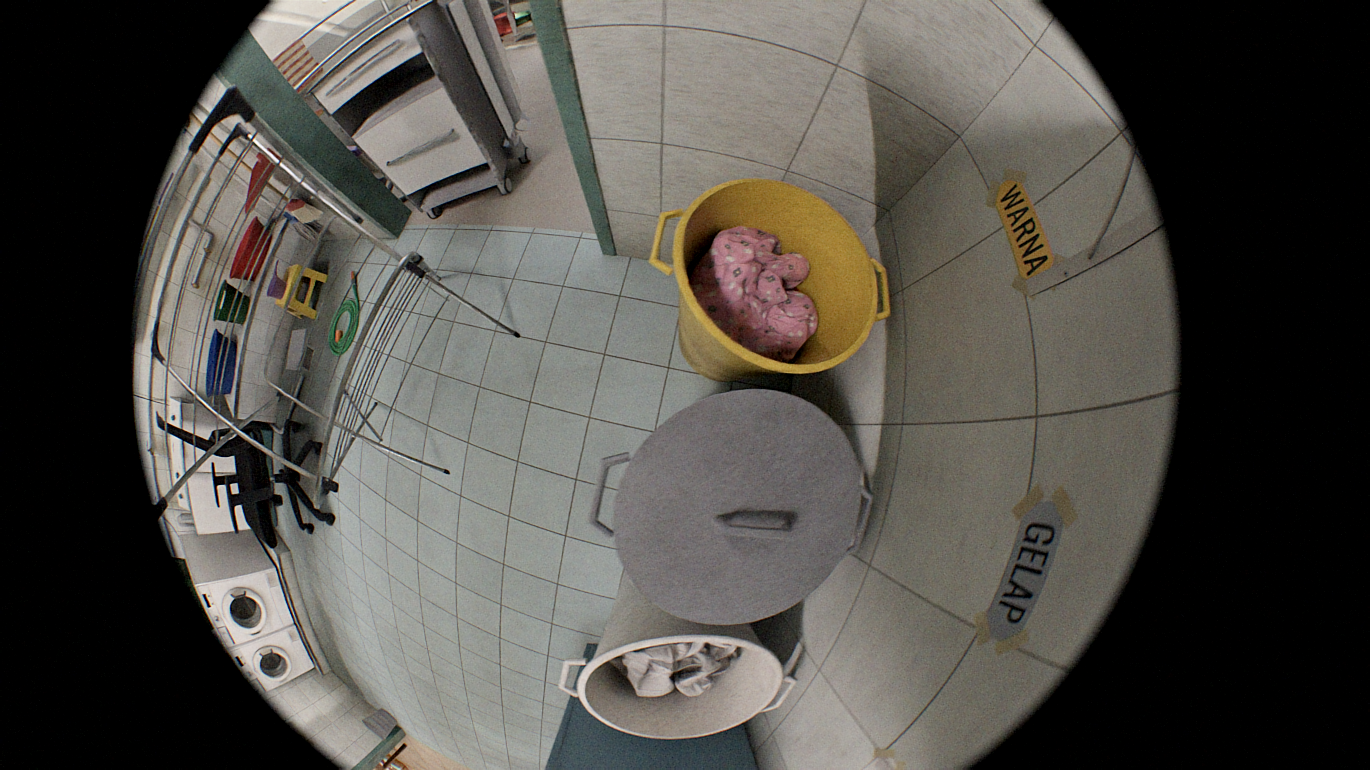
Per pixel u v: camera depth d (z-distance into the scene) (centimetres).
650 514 34.8
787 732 20.4
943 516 23.1
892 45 15.5
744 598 31.8
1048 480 9.3
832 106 30.4
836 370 63.8
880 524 34.8
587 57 30.5
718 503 34.6
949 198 28.4
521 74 132.1
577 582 75.8
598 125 45.7
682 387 89.1
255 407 64.1
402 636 62.2
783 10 17.6
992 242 20.9
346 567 68.1
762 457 35.9
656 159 53.2
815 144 39.2
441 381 89.1
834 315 54.2
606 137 48.7
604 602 74.2
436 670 58.8
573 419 87.1
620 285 95.9
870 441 45.1
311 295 98.8
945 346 30.7
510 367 90.3
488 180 93.9
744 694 31.6
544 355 91.1
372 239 37.8
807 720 19.7
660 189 62.4
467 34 37.1
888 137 30.8
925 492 28.1
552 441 85.6
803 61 24.7
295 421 80.6
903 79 19.6
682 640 31.1
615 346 91.7
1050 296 12.0
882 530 33.8
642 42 27.4
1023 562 8.1
